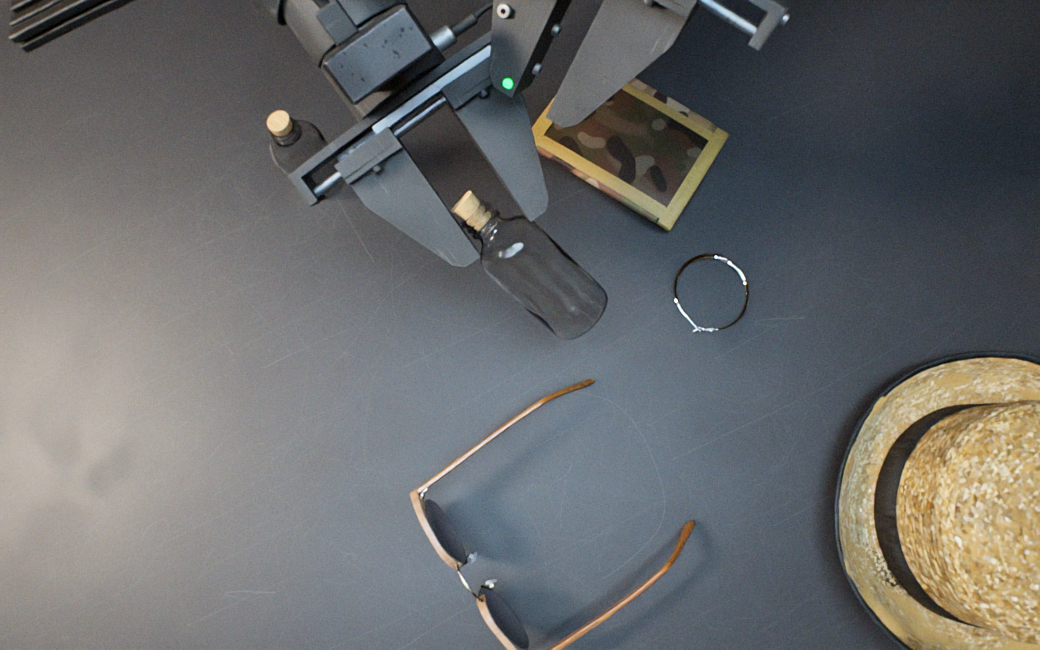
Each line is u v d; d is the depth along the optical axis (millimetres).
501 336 477
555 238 488
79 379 474
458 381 472
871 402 466
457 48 516
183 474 462
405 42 249
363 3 290
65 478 461
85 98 516
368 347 476
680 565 449
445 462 462
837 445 462
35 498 458
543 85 509
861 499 453
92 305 484
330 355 475
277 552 453
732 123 503
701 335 476
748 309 479
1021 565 344
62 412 470
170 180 500
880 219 490
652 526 454
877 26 520
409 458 463
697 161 472
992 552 350
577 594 447
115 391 472
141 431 467
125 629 442
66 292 486
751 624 442
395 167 328
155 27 526
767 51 514
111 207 497
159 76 517
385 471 462
